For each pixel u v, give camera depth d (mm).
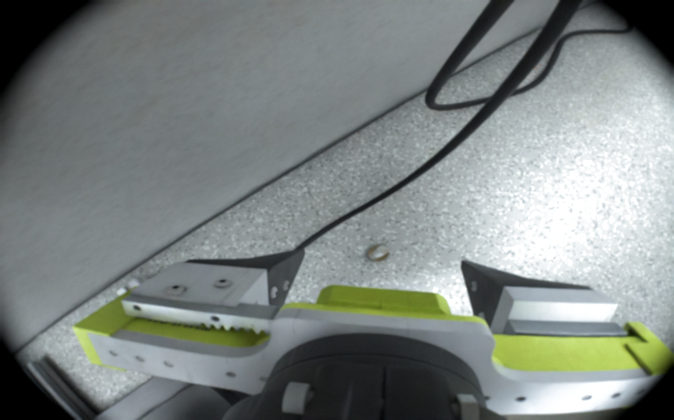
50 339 234
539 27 324
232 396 193
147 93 121
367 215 258
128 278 248
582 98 287
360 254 250
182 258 252
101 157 135
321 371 51
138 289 103
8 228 129
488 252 248
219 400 184
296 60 158
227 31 117
